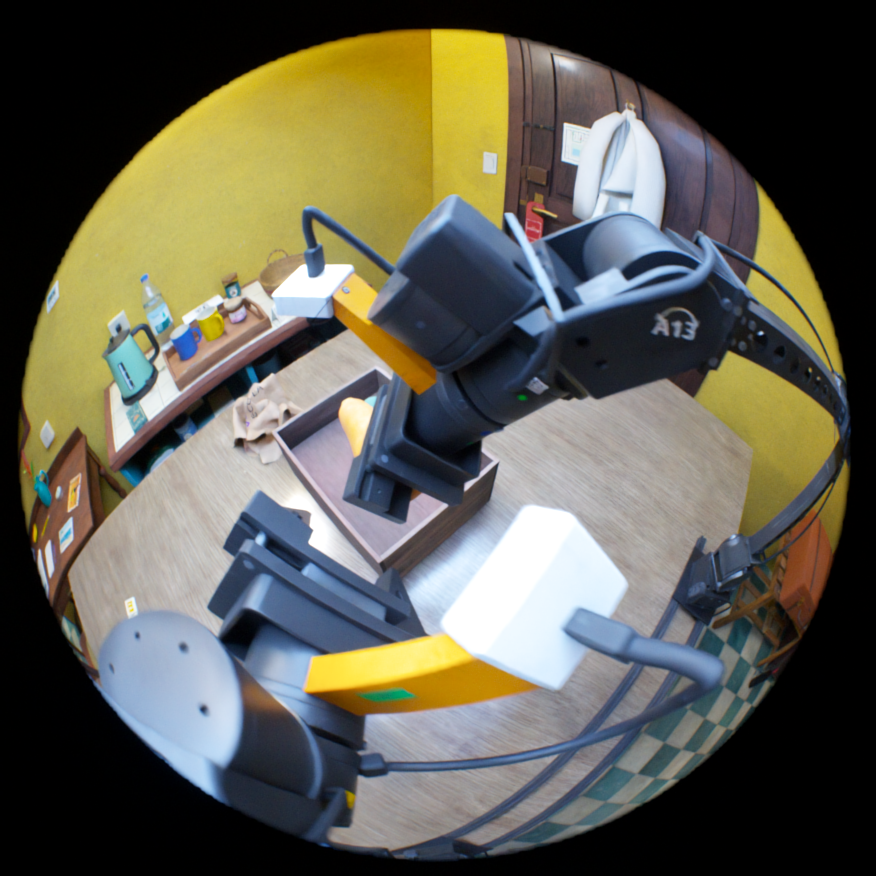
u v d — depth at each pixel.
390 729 0.456
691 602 0.518
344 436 0.732
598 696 0.471
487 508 0.716
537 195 1.262
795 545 0.761
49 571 0.477
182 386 0.867
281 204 1.125
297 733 0.065
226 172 0.827
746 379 1.023
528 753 0.097
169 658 0.052
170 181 0.652
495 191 1.396
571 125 0.864
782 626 0.827
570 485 0.743
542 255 0.152
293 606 0.121
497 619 0.066
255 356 0.981
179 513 0.693
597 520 0.691
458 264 0.131
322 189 1.208
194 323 1.037
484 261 0.130
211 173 0.778
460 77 0.912
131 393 0.831
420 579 0.630
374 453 0.215
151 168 0.506
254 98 0.586
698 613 0.515
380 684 0.081
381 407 0.250
